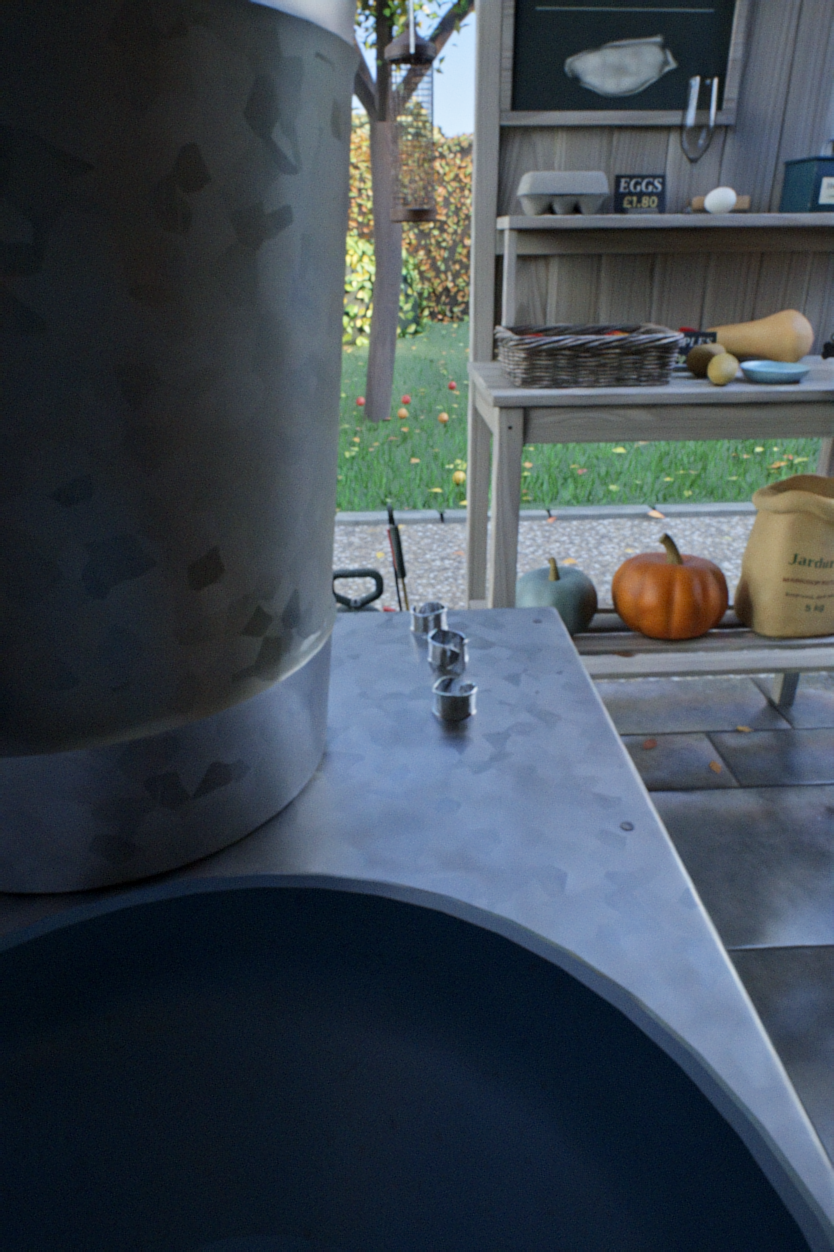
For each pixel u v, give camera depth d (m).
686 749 1.929
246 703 0.262
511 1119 0.166
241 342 0.214
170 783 0.257
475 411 1.741
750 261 1.657
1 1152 0.163
